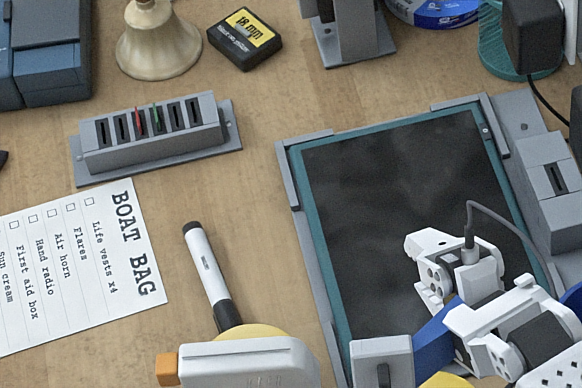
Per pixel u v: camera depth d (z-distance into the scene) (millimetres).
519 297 823
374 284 1125
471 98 1256
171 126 1220
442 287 849
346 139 1222
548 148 1181
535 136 1189
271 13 1347
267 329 1061
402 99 1274
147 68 1290
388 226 1161
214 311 1119
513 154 1223
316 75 1295
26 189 1217
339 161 1206
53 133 1257
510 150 1226
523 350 783
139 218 1193
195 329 1123
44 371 1101
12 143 1250
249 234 1182
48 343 1118
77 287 1150
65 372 1100
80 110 1274
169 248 1174
